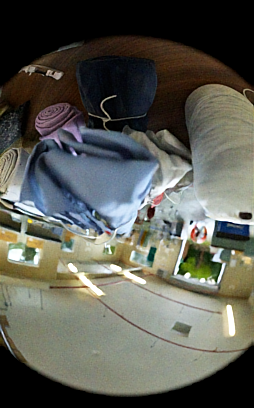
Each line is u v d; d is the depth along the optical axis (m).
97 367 0.627
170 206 3.375
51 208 0.082
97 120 0.160
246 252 3.511
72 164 0.084
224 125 0.058
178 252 6.482
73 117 0.179
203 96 0.070
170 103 0.140
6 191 0.128
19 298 1.483
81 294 3.134
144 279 6.200
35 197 0.092
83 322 1.880
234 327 1.211
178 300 3.970
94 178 0.085
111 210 0.113
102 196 0.090
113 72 0.061
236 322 1.416
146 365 0.789
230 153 0.058
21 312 1.123
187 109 0.113
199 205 2.545
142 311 2.986
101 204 0.095
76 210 0.094
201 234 3.761
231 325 1.345
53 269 3.295
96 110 0.128
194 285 4.943
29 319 1.100
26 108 0.129
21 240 2.482
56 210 0.082
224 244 2.008
